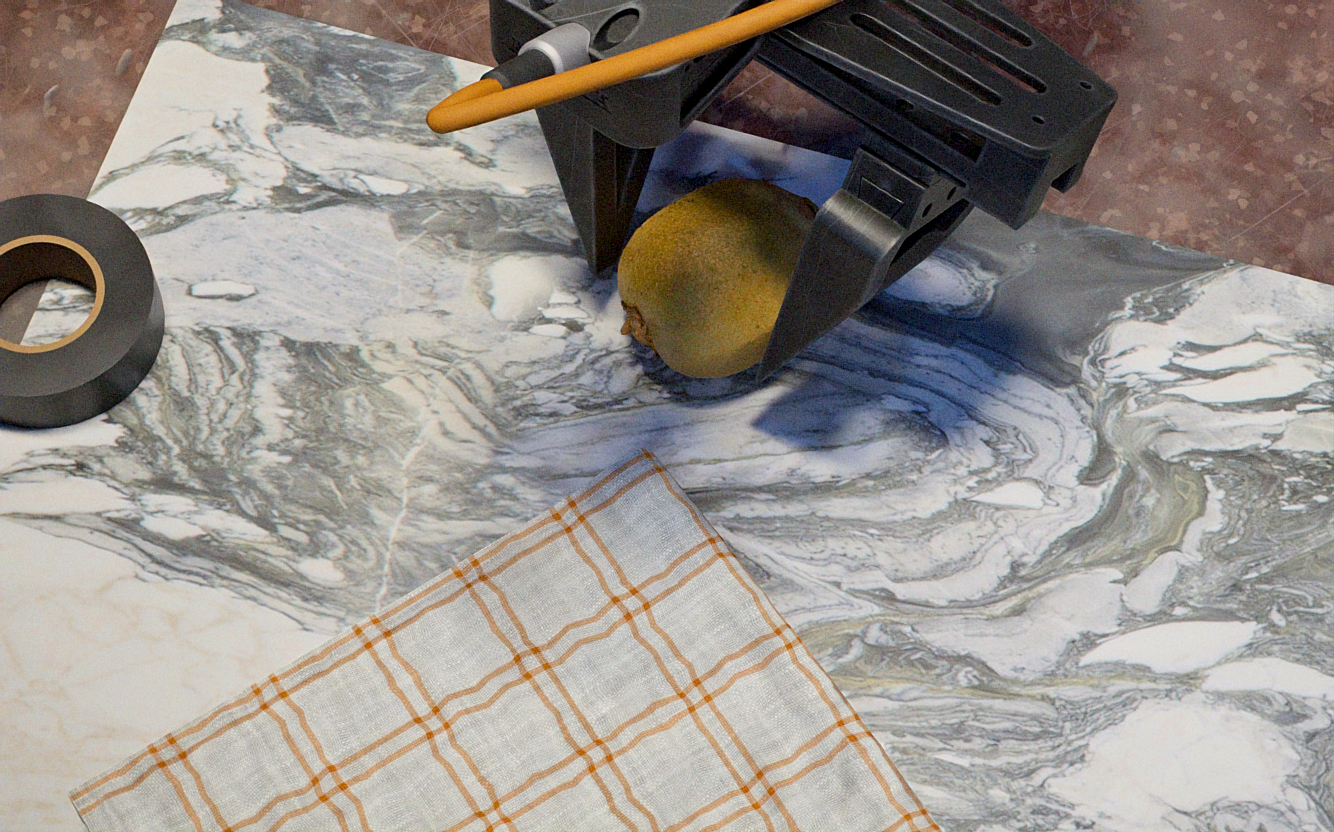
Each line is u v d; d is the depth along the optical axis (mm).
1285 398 740
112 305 725
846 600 713
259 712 695
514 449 730
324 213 760
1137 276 755
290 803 683
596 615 706
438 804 684
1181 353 746
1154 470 731
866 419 736
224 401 735
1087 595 715
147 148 768
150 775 687
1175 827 689
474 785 686
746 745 691
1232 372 743
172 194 762
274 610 710
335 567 715
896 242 646
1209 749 698
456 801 684
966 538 721
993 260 757
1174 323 749
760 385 740
